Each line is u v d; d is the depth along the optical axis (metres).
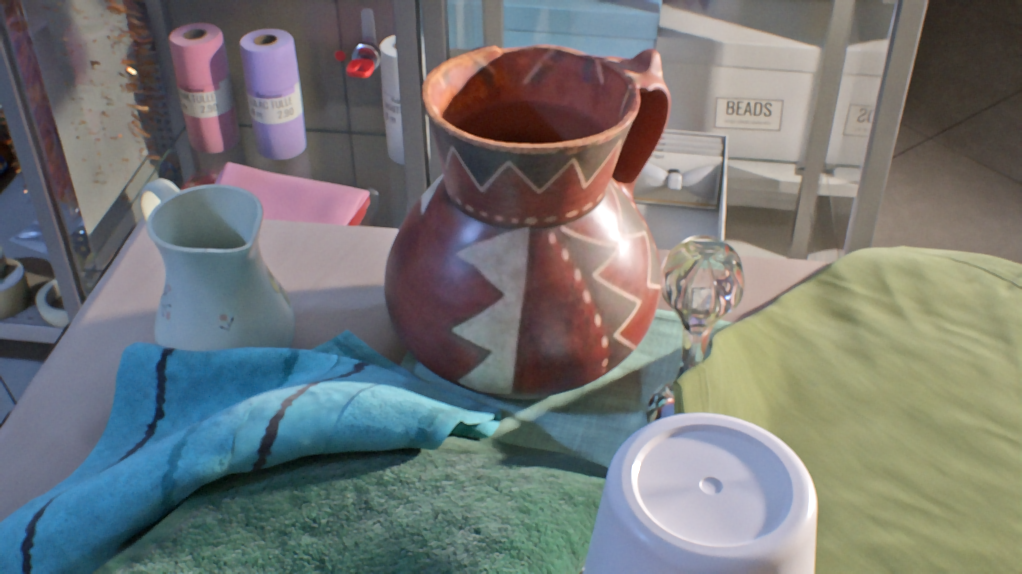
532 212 0.480
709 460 0.334
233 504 0.434
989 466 0.493
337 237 0.637
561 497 0.432
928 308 0.578
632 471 0.329
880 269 0.602
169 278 0.502
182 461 0.435
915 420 0.515
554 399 0.533
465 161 0.470
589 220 0.495
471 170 0.472
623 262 0.503
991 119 2.479
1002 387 0.531
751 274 0.608
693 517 0.317
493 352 0.492
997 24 2.837
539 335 0.488
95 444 0.515
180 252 0.479
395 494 0.432
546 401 0.532
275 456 0.440
